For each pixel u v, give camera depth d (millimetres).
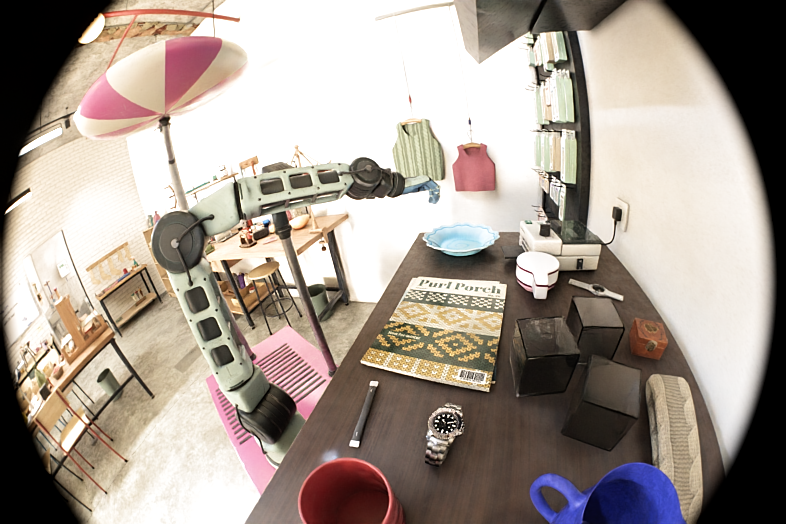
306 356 1067
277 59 1563
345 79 1552
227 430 748
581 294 473
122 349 2363
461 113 1465
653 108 298
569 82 684
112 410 1417
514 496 203
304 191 483
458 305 509
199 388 1742
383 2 1153
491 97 1343
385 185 575
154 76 299
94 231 2404
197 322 423
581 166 788
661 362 264
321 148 1893
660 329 280
